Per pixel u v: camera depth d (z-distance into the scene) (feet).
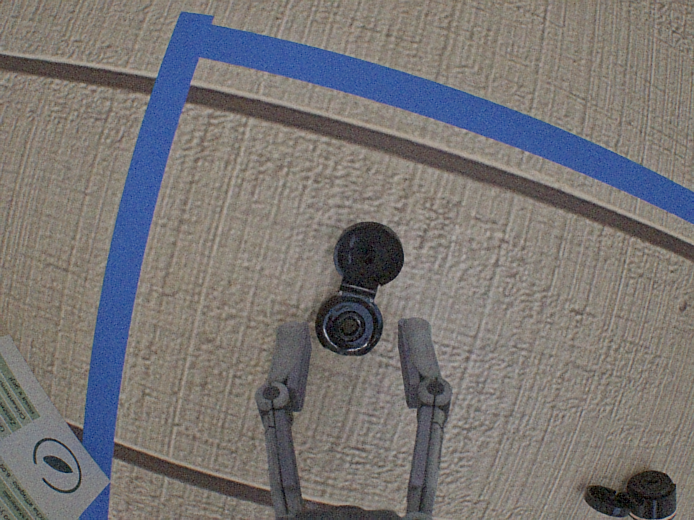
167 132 0.687
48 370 0.688
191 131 0.690
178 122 0.688
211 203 0.694
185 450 0.702
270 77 0.693
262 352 0.704
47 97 0.676
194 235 0.694
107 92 0.681
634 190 0.725
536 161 0.715
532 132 0.713
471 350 0.718
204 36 0.685
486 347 0.719
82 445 0.690
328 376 0.709
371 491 0.717
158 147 0.687
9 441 0.537
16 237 0.680
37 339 0.686
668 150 0.727
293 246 0.702
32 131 0.676
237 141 0.694
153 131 0.686
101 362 0.691
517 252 0.717
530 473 0.730
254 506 0.709
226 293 0.699
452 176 0.710
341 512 0.265
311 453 0.711
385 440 0.716
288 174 0.699
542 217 0.718
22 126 0.675
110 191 0.686
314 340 0.707
